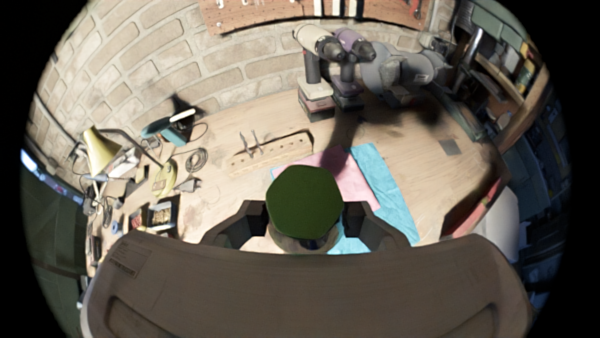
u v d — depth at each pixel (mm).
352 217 86
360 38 266
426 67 332
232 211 353
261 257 54
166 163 411
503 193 539
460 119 414
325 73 509
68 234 249
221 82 426
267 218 104
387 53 298
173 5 156
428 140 403
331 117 441
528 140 450
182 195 378
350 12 279
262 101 505
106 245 315
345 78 405
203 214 353
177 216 354
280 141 392
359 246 302
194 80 383
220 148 432
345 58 355
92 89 177
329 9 269
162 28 196
